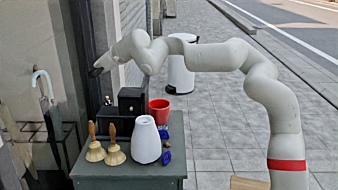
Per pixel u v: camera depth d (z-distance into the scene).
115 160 0.955
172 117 1.274
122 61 0.859
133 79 2.538
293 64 4.195
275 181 0.693
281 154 0.654
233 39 0.749
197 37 3.141
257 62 0.770
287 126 0.693
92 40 1.183
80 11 1.109
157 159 0.988
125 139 1.082
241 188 1.064
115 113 1.071
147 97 1.065
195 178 1.882
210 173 1.931
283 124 0.694
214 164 2.022
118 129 1.083
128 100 1.022
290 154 0.645
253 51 0.768
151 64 0.798
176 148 1.051
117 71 1.457
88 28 1.149
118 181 0.935
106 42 1.228
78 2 1.092
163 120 1.198
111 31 1.304
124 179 0.931
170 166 0.954
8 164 0.579
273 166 0.668
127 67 1.787
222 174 1.924
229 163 2.036
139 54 0.791
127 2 2.156
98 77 1.286
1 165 0.555
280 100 0.655
